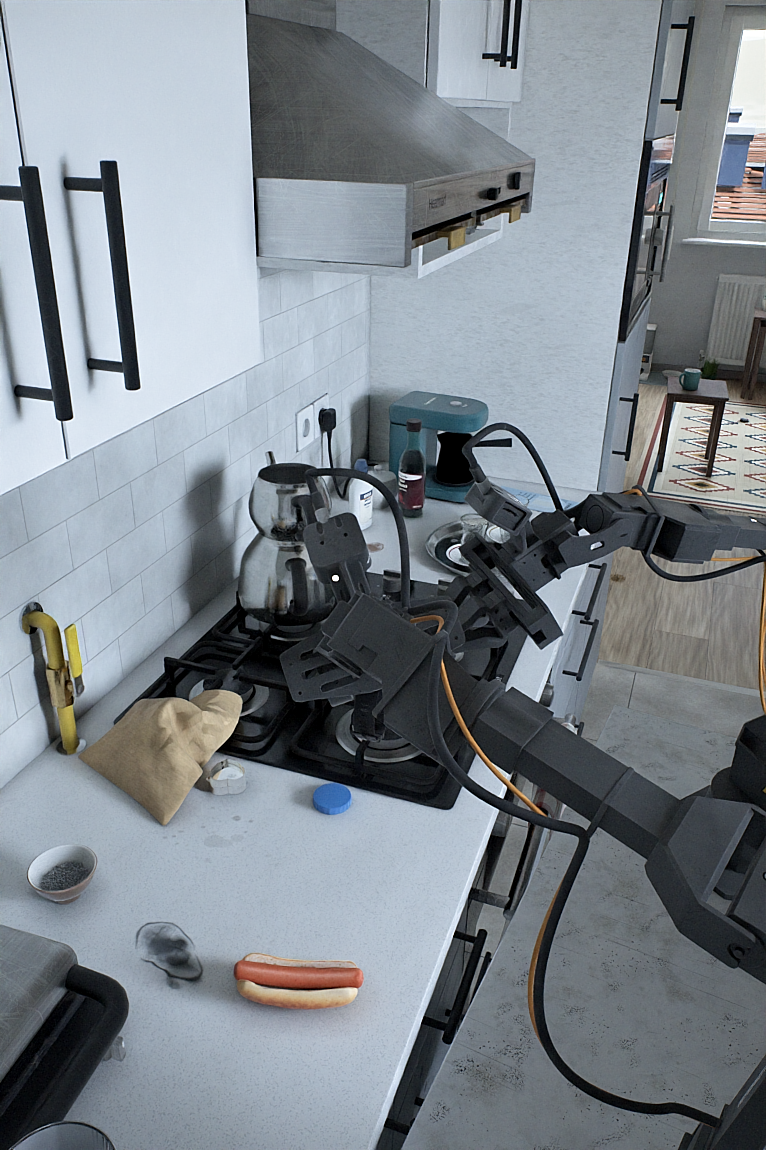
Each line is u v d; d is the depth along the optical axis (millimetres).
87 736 1295
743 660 3206
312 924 1005
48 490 1181
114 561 1348
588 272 1965
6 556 1128
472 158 1108
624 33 1758
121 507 1341
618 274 1946
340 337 2018
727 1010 963
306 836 1126
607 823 558
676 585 3706
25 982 792
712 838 540
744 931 492
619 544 849
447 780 1215
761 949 493
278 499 1411
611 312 1984
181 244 797
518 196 1365
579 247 1949
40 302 594
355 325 2090
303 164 893
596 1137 841
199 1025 893
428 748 592
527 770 580
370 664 624
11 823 1137
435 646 603
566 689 2089
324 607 1482
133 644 1436
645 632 3367
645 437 5385
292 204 897
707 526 854
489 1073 895
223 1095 830
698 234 6369
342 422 2117
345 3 1354
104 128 676
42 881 1022
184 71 757
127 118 699
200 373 863
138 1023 893
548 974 999
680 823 544
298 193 890
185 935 988
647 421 5664
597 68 1798
